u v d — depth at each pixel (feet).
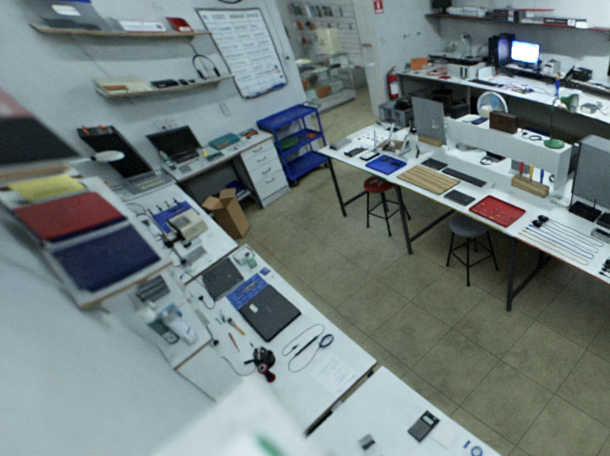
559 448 7.117
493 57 13.923
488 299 9.525
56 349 2.111
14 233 3.329
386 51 14.381
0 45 7.163
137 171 8.785
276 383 4.946
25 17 7.223
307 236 11.057
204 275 6.249
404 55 15.295
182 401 3.225
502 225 7.235
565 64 13.917
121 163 8.487
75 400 1.832
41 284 2.750
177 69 9.023
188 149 9.833
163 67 8.807
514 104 16.918
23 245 3.214
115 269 3.013
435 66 16.106
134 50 8.333
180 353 3.899
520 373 8.188
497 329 8.932
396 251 10.608
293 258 10.382
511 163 8.681
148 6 8.221
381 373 5.170
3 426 1.411
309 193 12.746
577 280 10.077
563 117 15.895
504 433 7.292
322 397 4.867
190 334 3.915
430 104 8.691
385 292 9.573
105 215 3.487
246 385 1.474
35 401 1.631
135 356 3.011
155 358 3.475
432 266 10.236
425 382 7.955
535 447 7.121
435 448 4.518
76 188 3.889
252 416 1.382
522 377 8.125
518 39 14.213
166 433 2.358
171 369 3.705
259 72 10.653
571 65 13.799
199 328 4.168
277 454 1.146
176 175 9.200
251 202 12.515
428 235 11.100
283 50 10.890
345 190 12.800
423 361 8.290
